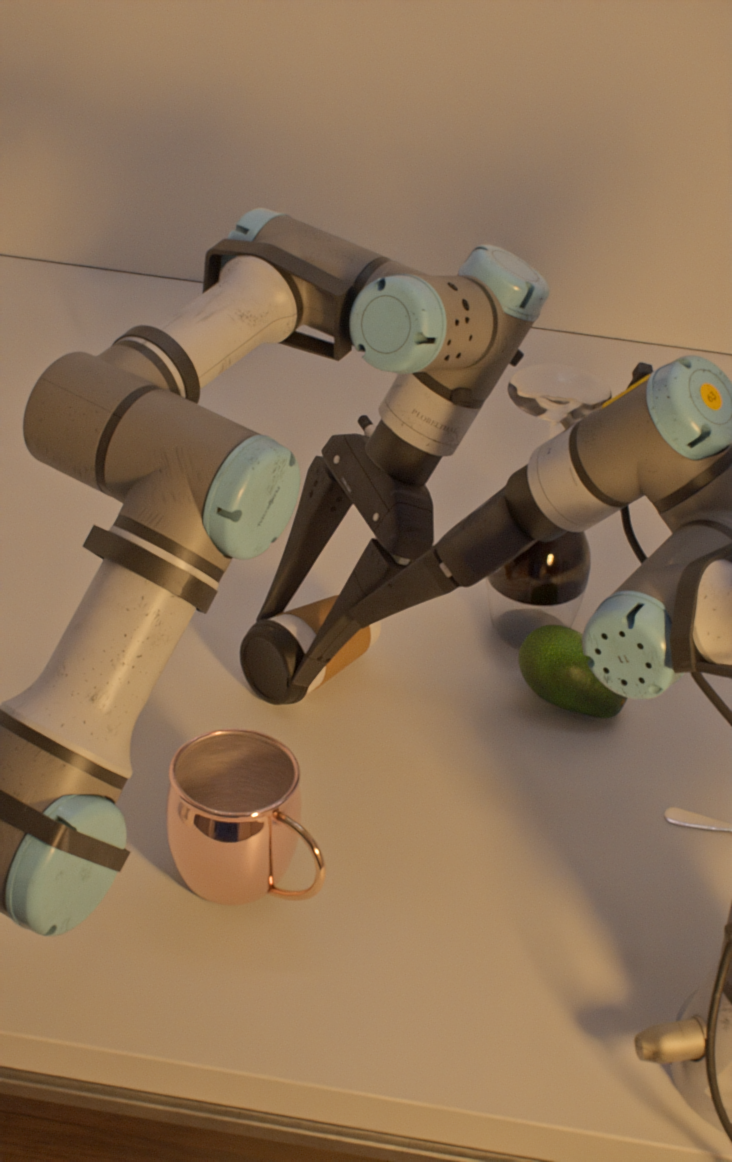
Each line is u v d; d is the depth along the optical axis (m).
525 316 1.630
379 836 1.680
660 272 2.184
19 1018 1.529
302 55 2.119
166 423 1.443
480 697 1.807
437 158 2.155
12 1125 2.401
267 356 2.175
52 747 1.404
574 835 1.692
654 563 1.433
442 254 2.212
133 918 1.604
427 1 2.069
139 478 1.444
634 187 2.138
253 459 1.416
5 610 1.860
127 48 2.144
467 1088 1.502
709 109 2.082
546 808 1.713
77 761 1.406
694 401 1.454
